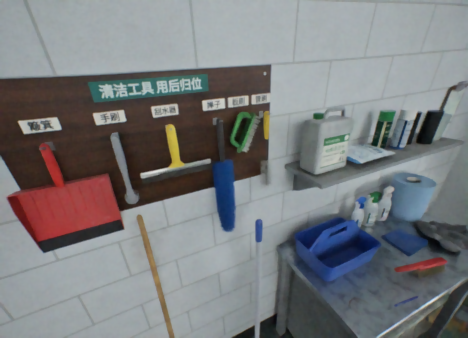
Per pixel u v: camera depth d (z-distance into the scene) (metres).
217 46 0.720
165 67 0.682
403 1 0.955
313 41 0.855
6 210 0.664
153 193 0.822
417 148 1.132
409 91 1.214
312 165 0.909
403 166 1.511
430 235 1.211
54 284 0.818
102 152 0.694
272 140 0.965
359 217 1.257
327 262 1.127
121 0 0.581
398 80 1.143
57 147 0.641
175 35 0.660
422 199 1.299
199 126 0.791
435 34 1.116
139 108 0.688
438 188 1.883
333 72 0.954
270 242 1.247
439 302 0.978
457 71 1.316
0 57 0.535
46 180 0.663
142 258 0.932
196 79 0.722
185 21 0.656
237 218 1.066
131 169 0.753
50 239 0.690
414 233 1.285
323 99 0.991
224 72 0.751
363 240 1.164
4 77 0.551
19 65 0.553
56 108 0.604
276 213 1.168
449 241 1.152
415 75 1.180
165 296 1.077
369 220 1.331
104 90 0.632
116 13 0.587
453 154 1.735
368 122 1.180
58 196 0.673
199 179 0.879
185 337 1.274
